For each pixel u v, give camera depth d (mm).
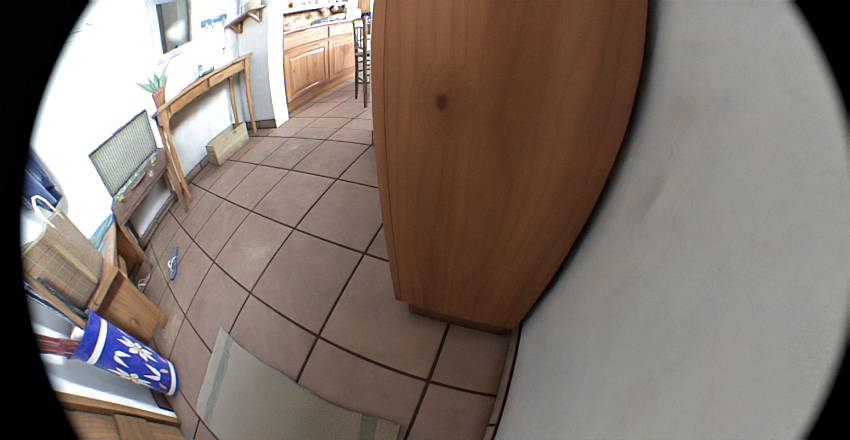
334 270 821
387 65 262
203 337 514
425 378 608
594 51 178
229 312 630
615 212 284
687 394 57
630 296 202
